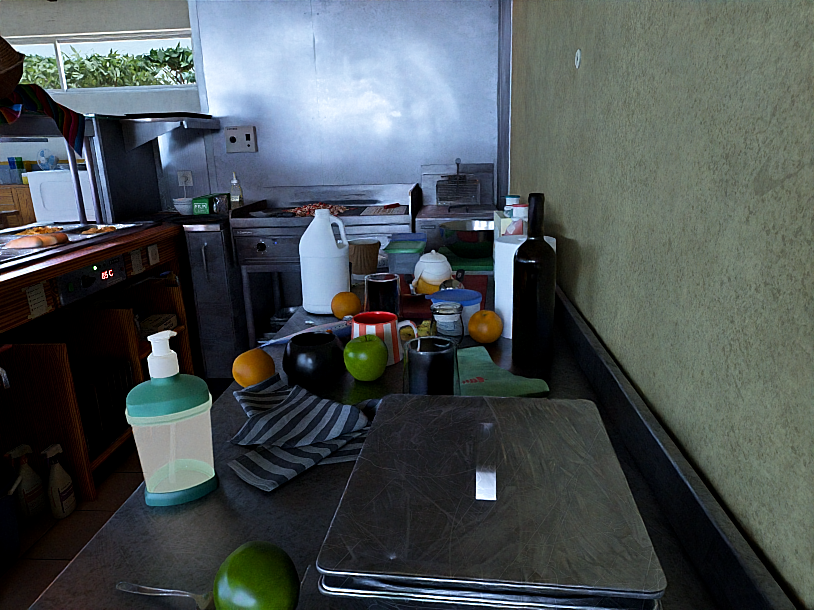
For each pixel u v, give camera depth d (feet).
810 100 1.369
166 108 22.464
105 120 9.317
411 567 1.472
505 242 3.860
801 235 1.410
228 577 1.570
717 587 1.675
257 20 10.413
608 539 1.568
